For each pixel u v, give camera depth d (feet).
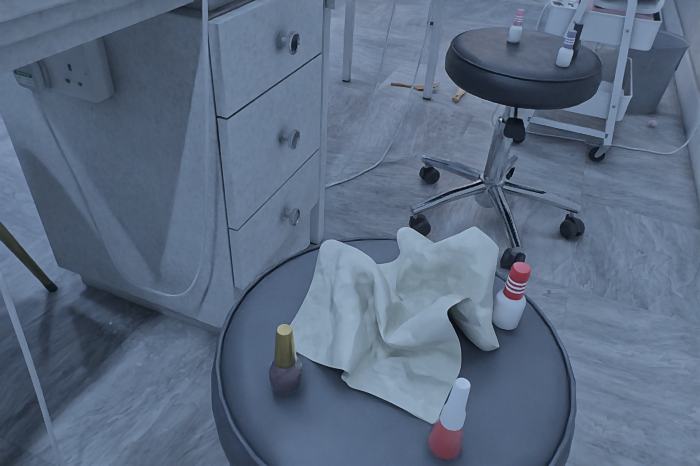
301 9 2.850
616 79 5.320
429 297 1.757
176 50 2.368
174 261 3.253
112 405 3.194
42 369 3.367
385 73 7.603
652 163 5.936
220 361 1.614
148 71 2.499
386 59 8.048
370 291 1.630
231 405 1.487
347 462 1.343
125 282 3.605
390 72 7.644
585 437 3.199
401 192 5.195
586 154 6.017
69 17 1.585
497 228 4.815
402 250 1.800
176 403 3.229
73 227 3.481
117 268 3.231
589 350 3.739
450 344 1.528
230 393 1.511
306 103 3.245
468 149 5.958
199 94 2.456
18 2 1.373
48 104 2.905
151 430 3.081
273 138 2.969
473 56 3.778
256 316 1.714
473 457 1.372
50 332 3.603
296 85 3.050
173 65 2.422
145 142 2.773
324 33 3.400
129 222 3.212
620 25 5.085
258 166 2.898
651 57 6.505
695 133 6.133
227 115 2.474
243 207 2.870
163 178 2.873
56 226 3.554
